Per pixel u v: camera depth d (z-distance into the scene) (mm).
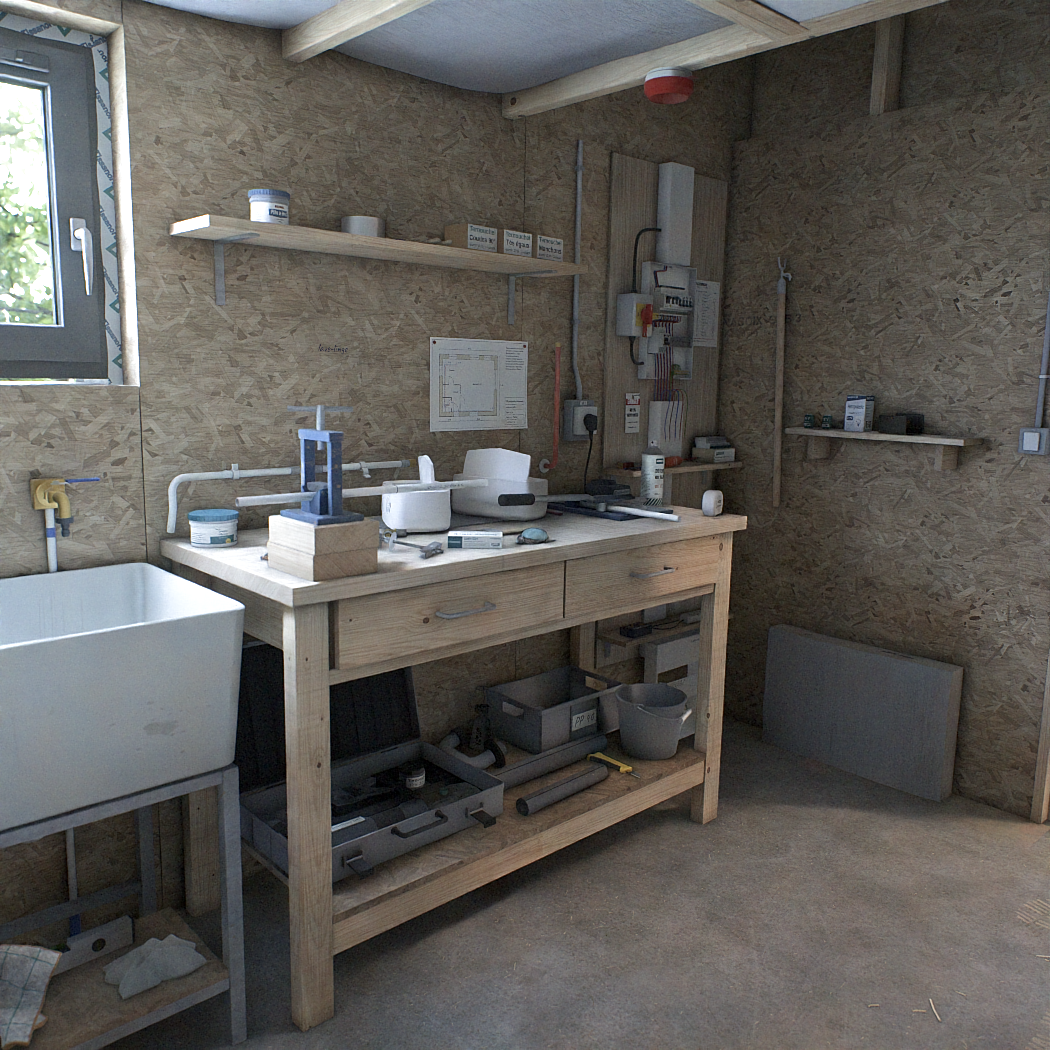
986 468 2742
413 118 2369
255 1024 1827
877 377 2962
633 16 1905
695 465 3158
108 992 1669
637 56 2200
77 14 1821
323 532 1671
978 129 2671
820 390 3112
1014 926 2207
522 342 2720
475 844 2108
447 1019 1852
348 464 2312
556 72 2302
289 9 1930
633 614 3217
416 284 2441
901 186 2849
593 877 2384
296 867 1762
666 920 2203
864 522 3040
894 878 2408
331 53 2193
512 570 2007
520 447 2770
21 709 1424
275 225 1943
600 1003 1908
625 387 3035
